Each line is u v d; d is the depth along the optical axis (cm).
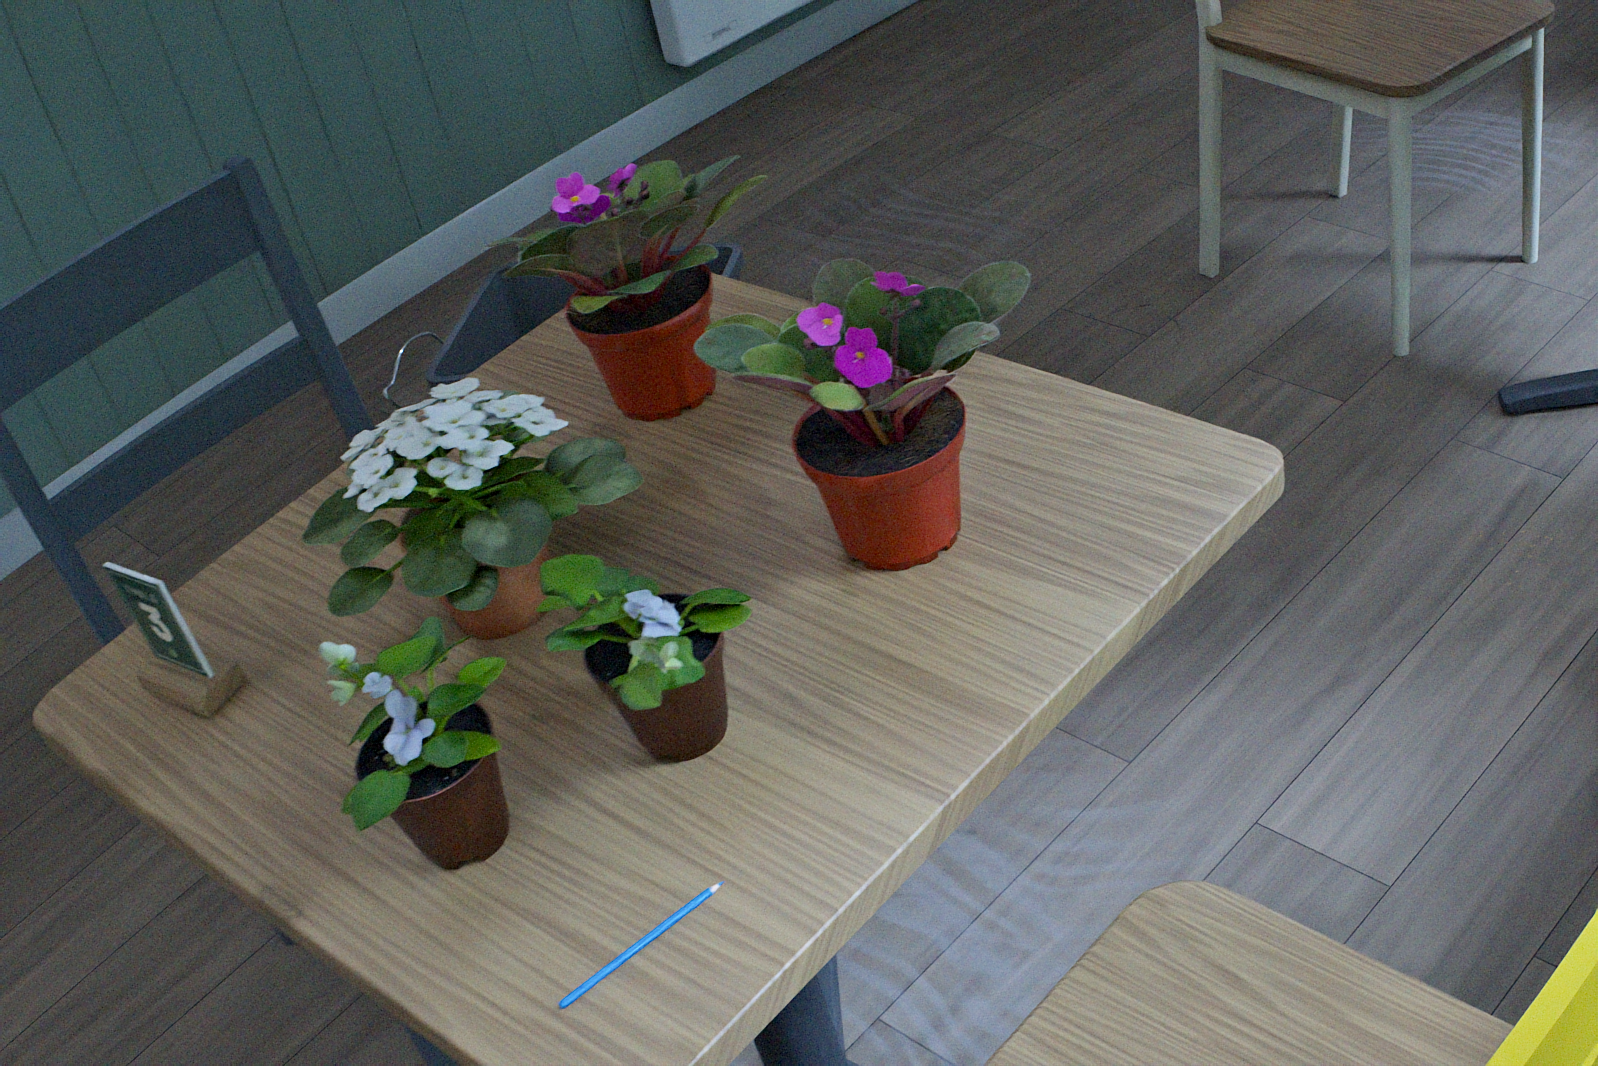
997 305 114.5
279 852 110.7
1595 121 317.5
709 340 115.2
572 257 128.3
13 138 239.5
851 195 320.7
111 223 259.7
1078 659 115.4
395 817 103.6
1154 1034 131.3
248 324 289.0
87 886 217.3
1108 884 201.7
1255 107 330.7
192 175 267.8
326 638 125.3
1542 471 245.6
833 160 331.8
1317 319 276.7
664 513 130.9
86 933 211.5
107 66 246.9
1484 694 216.7
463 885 107.1
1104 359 274.0
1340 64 239.6
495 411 114.9
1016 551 123.5
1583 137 313.2
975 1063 186.8
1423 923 193.8
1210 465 128.2
